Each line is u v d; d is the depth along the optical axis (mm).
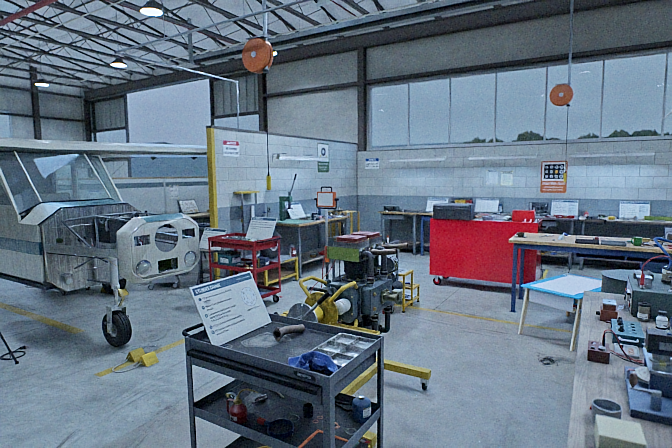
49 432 2847
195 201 9636
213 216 6478
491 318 5053
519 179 8384
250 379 1917
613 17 7437
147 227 3596
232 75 12264
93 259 4262
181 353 4143
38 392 3387
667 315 2269
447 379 3562
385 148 9911
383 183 9900
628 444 1156
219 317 2177
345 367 1799
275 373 1841
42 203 4144
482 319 5023
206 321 2107
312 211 8705
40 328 4848
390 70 9683
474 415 3019
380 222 10043
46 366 3861
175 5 9768
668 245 4557
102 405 3194
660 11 7086
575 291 4242
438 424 2917
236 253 5755
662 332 1515
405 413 3060
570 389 3357
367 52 9927
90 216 3938
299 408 2211
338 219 8067
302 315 2594
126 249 3462
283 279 7083
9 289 6574
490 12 8399
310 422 2084
